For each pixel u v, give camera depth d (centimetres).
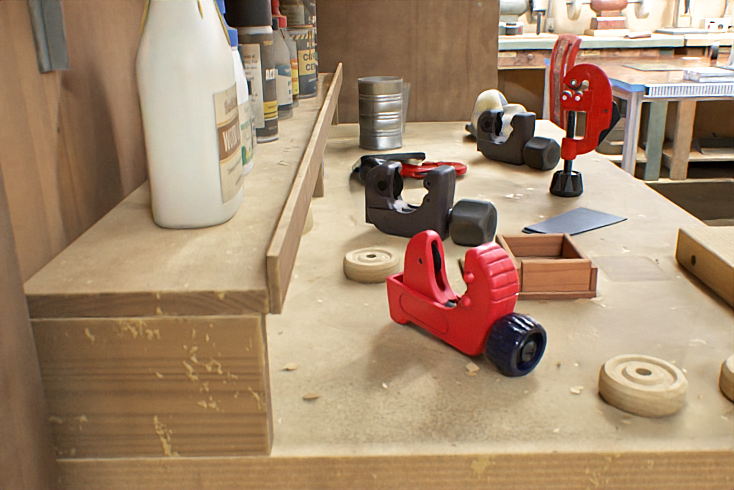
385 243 72.6
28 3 38.3
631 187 91.6
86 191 45.8
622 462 39.2
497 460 39.2
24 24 37.8
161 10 42.6
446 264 66.5
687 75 291.1
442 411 43.0
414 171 93.5
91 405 38.0
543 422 41.7
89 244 42.9
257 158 65.3
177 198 44.4
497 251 46.7
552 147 99.9
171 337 36.7
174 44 42.0
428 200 71.2
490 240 70.8
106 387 37.7
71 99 43.7
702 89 277.7
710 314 55.2
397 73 141.9
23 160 37.5
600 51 416.3
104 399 37.9
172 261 39.8
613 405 42.9
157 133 43.2
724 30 450.6
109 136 50.1
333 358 49.6
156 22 42.4
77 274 38.2
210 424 38.4
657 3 464.2
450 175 70.6
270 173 59.5
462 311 48.1
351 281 63.0
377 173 73.3
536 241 65.6
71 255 41.1
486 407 43.3
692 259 63.3
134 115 55.5
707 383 45.5
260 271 38.1
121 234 44.6
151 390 37.7
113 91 51.0
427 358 49.4
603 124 84.4
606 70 330.9
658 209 82.2
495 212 70.9
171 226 45.2
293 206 43.5
